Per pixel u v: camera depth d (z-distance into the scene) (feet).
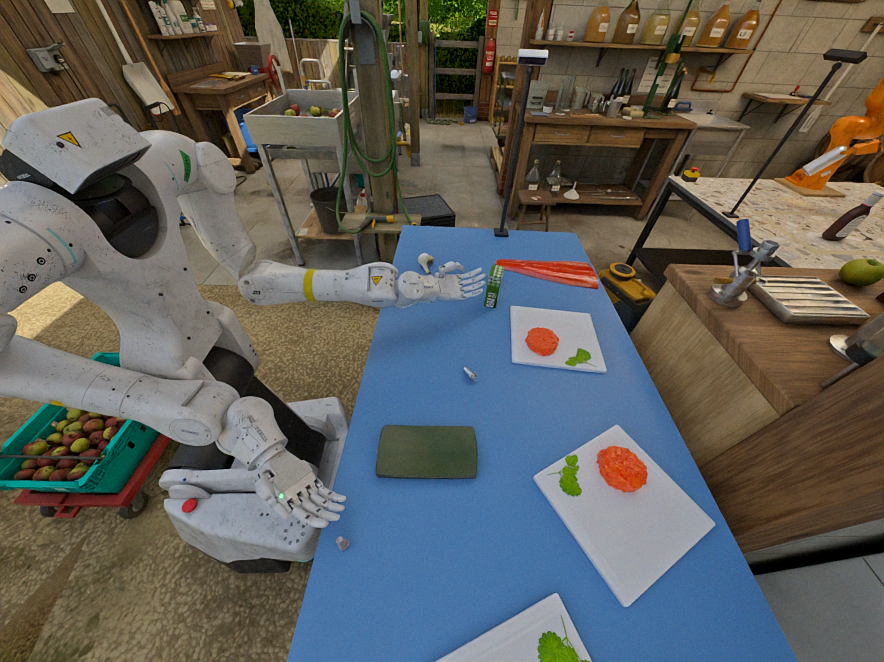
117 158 1.286
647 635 1.640
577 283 3.738
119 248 1.475
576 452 2.279
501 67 18.572
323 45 17.945
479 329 3.188
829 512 1.891
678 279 3.007
